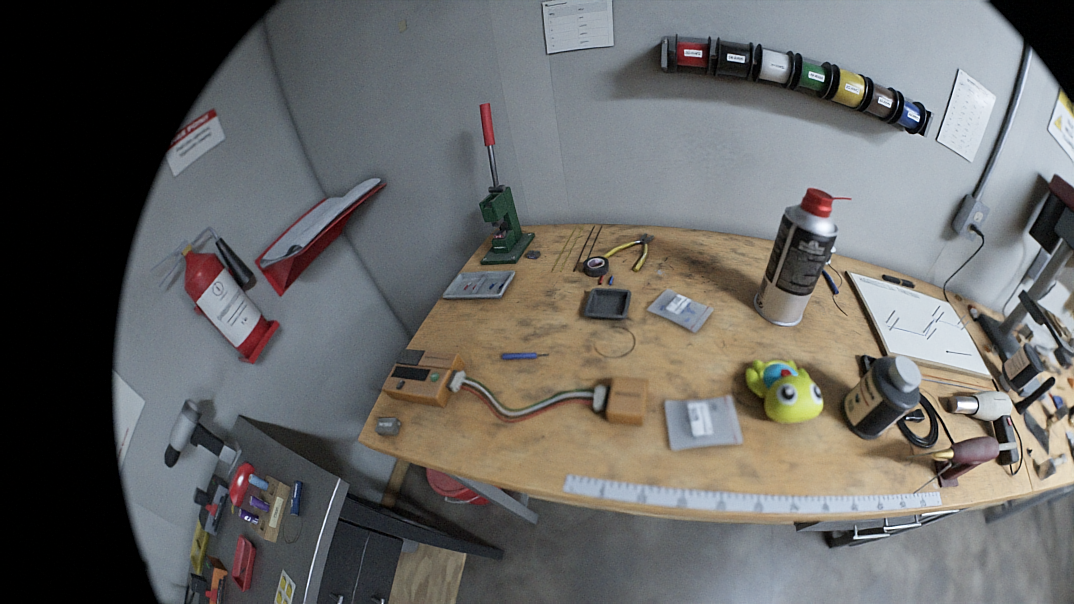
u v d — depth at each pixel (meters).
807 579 0.991
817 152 0.492
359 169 0.573
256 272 0.445
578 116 0.516
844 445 0.390
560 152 0.591
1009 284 0.515
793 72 0.315
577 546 1.118
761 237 0.710
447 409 0.439
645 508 0.363
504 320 0.546
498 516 1.179
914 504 0.324
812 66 0.304
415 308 1.102
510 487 0.391
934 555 0.931
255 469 0.347
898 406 0.314
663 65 0.359
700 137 0.530
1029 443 0.338
